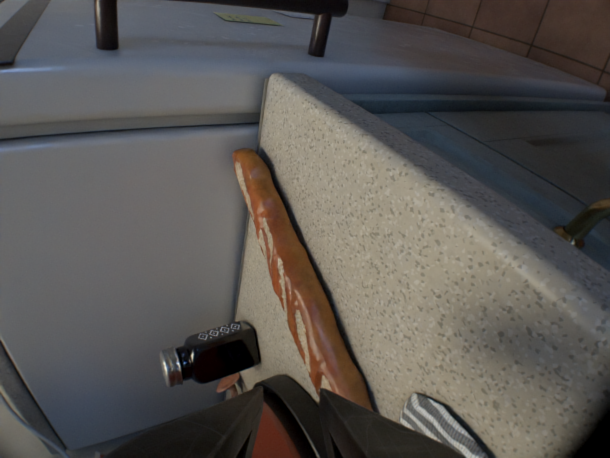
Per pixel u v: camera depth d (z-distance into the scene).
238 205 0.372
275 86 0.283
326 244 0.244
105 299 0.359
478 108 0.431
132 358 0.431
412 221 0.173
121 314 0.381
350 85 0.352
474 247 0.143
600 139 0.464
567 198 0.254
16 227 0.274
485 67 0.508
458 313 0.153
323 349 0.226
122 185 0.299
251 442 0.104
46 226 0.287
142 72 0.259
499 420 0.136
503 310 0.133
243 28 0.442
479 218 0.144
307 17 0.663
